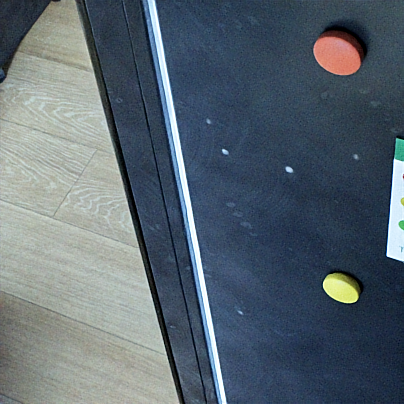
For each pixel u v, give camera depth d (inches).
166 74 31.00
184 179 35.51
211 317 42.07
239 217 35.15
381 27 25.34
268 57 28.14
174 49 29.78
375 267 33.62
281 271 36.61
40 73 110.37
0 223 100.23
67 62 110.61
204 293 41.39
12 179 103.00
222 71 29.53
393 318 35.53
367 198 30.96
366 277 34.33
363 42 26.02
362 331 37.21
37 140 105.28
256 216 34.60
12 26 106.78
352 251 33.53
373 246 32.75
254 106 30.08
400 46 25.53
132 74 31.68
